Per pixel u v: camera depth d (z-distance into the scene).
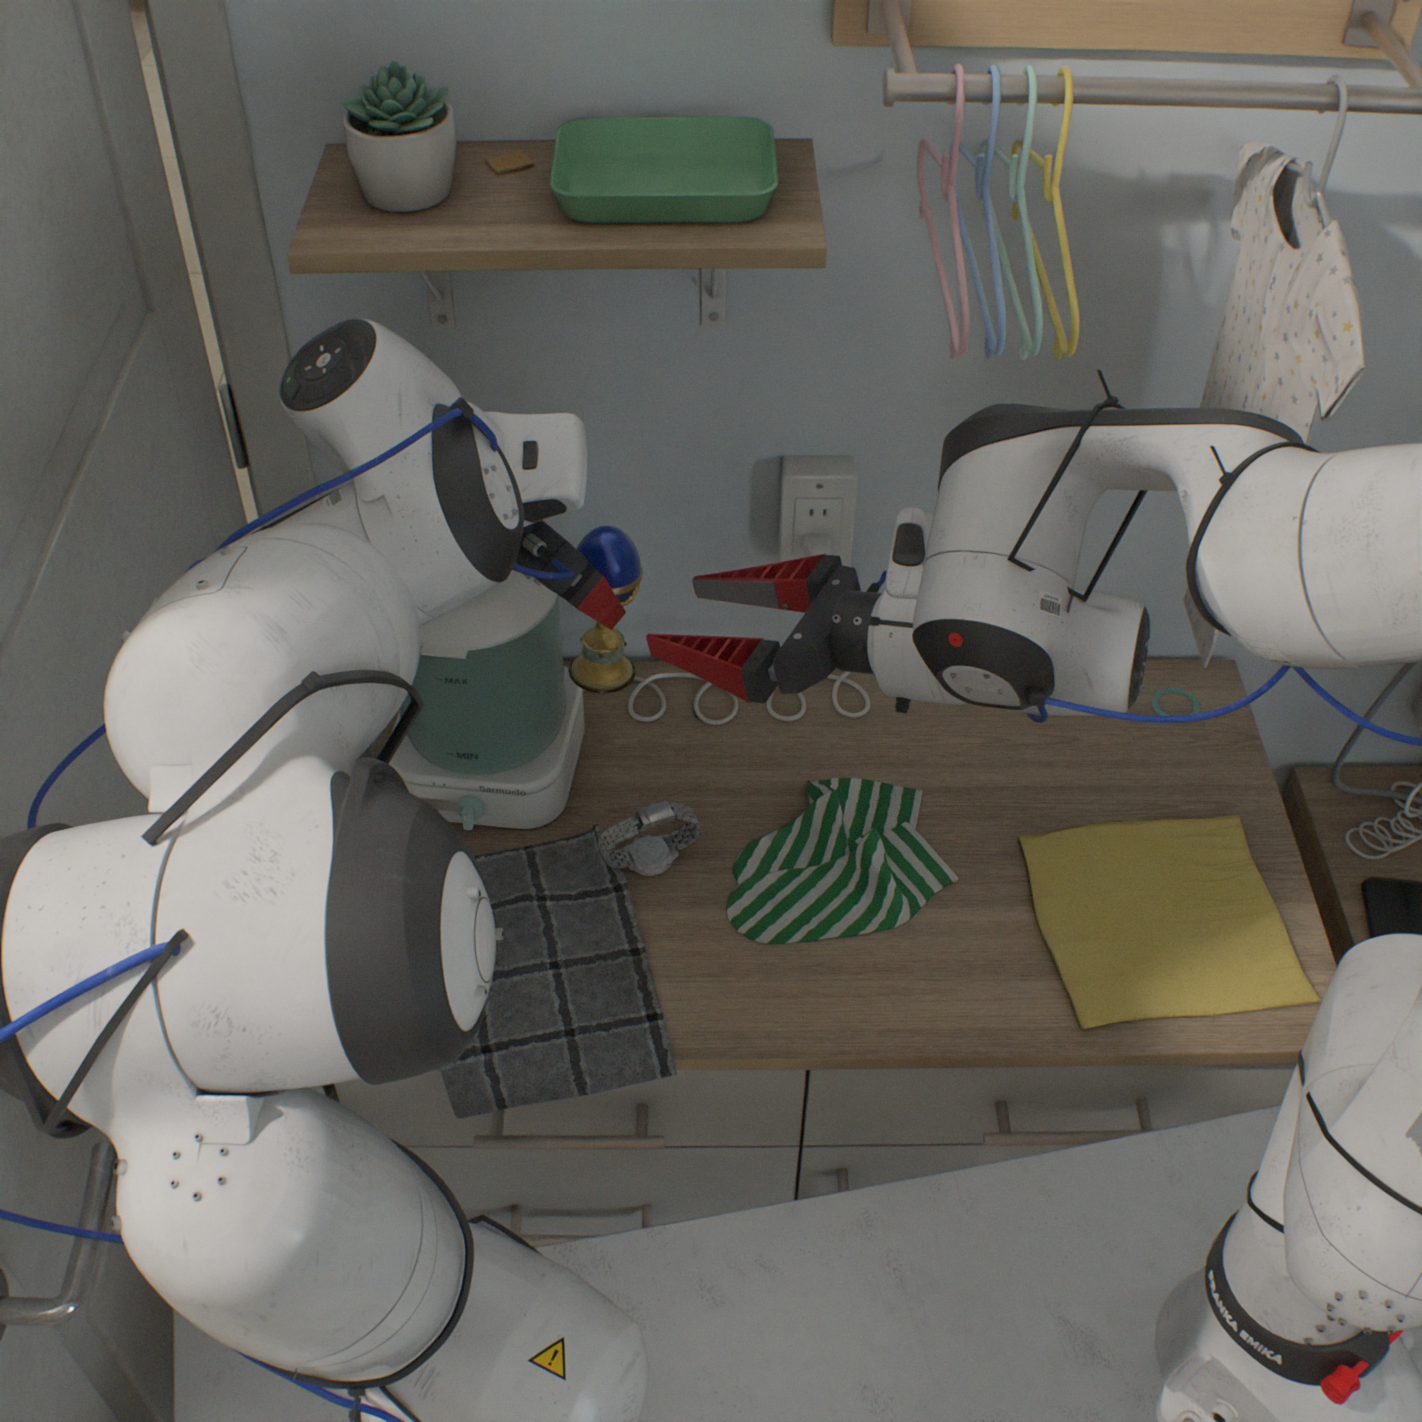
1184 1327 1.138
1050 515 0.988
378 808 0.604
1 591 1.018
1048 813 1.568
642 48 1.253
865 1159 1.521
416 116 1.184
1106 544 1.618
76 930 0.581
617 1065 1.371
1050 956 1.450
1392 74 1.262
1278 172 1.199
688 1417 1.147
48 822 1.079
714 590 1.247
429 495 0.915
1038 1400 1.154
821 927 1.470
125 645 0.632
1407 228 1.362
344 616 0.670
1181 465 0.878
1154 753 1.623
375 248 1.185
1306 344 1.147
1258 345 1.232
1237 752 1.623
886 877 1.475
